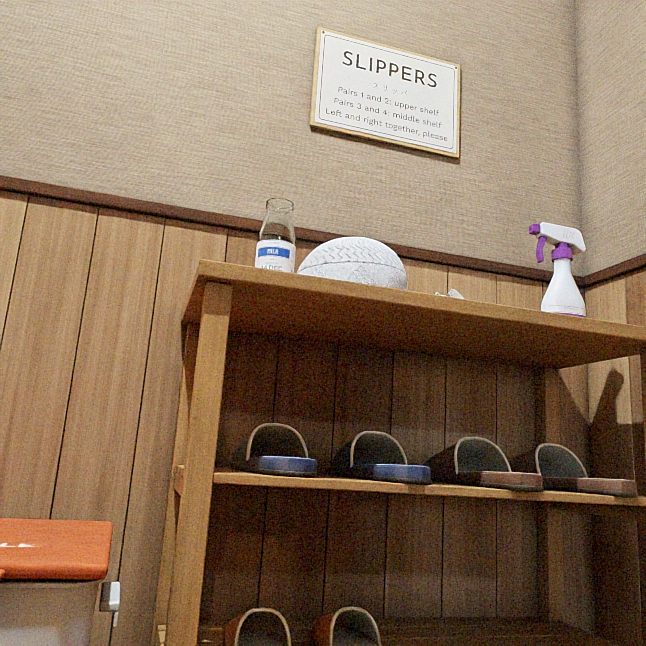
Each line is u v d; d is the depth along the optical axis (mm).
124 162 1021
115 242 983
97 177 1003
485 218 1215
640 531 1030
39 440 894
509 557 1078
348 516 1007
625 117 1201
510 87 1301
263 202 1081
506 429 1126
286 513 978
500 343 963
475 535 1067
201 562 654
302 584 964
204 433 681
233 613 925
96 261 969
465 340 958
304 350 1041
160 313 982
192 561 651
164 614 866
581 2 1384
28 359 911
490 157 1249
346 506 1009
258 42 1142
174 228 1017
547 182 1280
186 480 666
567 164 1306
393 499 1036
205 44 1109
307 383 1031
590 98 1311
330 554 986
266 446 925
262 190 1085
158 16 1093
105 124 1025
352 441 872
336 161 1141
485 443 946
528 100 1309
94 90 1031
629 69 1207
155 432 944
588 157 1293
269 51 1145
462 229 1194
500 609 1053
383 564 1008
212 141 1076
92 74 1035
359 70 1185
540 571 1077
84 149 1006
